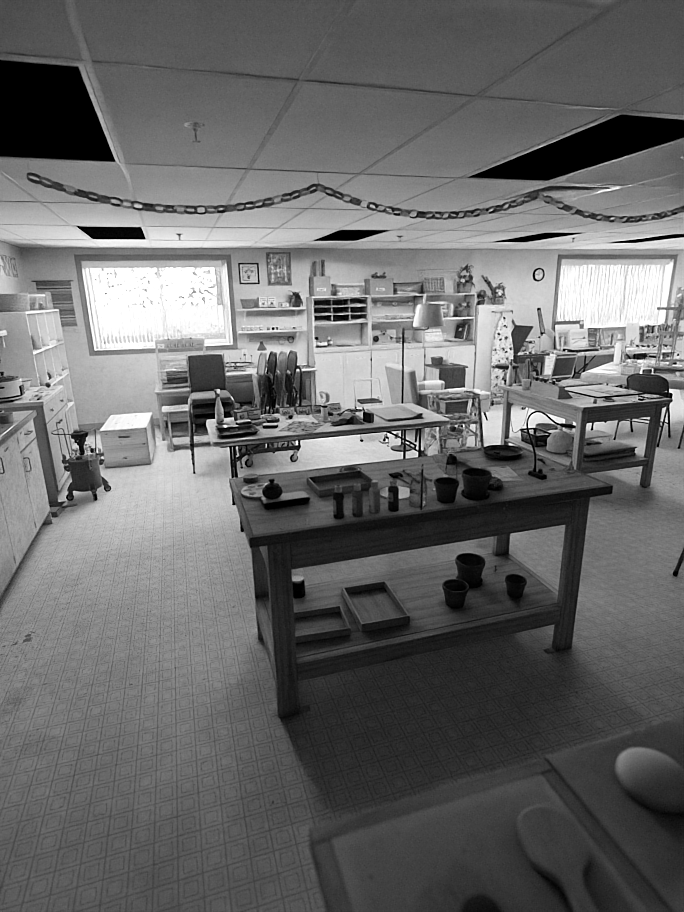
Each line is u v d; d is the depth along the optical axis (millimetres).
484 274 8344
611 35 1406
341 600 2634
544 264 8599
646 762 974
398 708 2277
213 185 3162
